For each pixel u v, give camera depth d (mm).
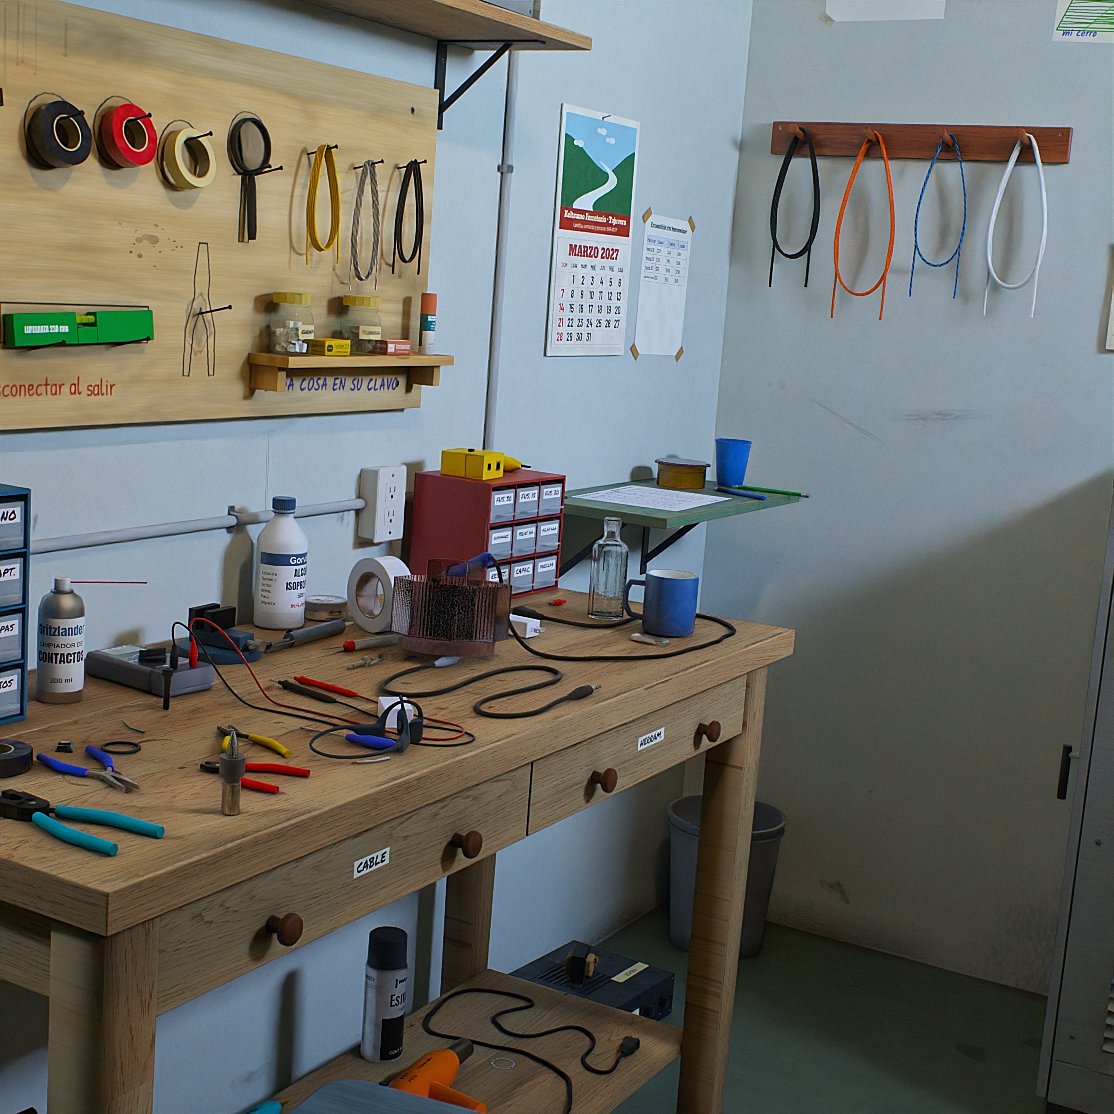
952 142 3432
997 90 3408
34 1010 2206
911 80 3493
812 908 3809
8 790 1577
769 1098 3020
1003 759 3551
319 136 2403
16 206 1949
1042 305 3410
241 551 2434
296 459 2513
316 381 2478
